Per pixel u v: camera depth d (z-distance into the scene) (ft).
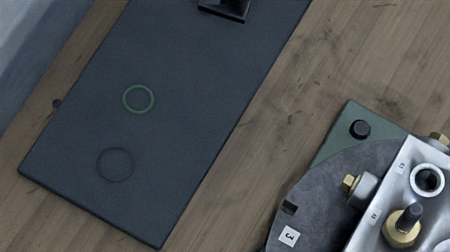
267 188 3.417
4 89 3.158
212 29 3.489
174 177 3.349
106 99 3.387
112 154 3.344
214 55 3.467
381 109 3.531
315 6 3.597
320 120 3.496
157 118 3.391
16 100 3.300
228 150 3.433
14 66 3.137
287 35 3.516
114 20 3.499
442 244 2.817
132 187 3.325
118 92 3.397
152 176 3.341
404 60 3.585
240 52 3.481
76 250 3.295
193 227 3.357
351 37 3.584
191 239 3.346
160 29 3.468
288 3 3.544
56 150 3.326
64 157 3.324
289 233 3.073
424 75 3.580
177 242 3.339
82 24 3.482
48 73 3.427
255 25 3.511
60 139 3.336
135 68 3.424
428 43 3.611
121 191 3.318
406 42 3.603
